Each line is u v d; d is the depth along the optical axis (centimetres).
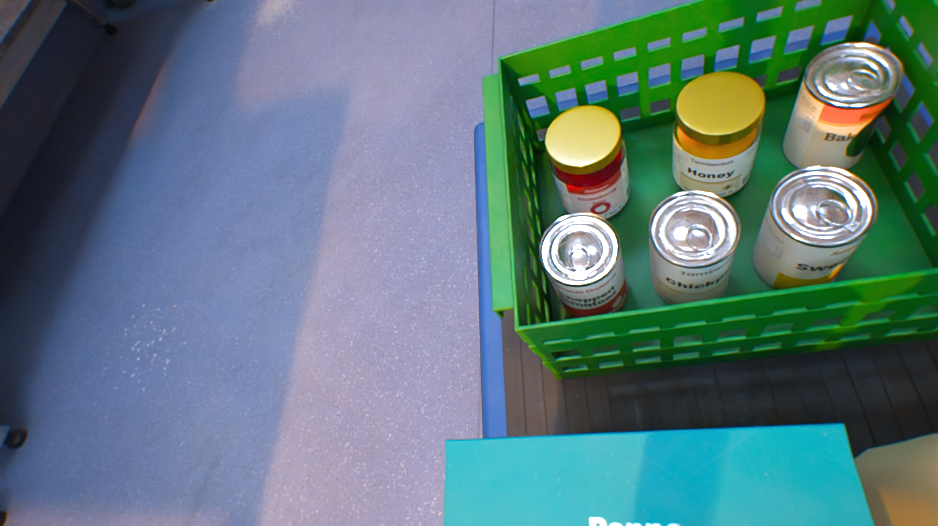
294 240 98.4
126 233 117.0
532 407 51.7
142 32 163.7
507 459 25.3
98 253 116.9
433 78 107.1
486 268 61.3
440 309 80.8
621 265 46.3
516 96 56.6
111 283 110.4
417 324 80.9
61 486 89.2
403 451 72.2
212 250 104.7
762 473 21.7
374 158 101.7
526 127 61.2
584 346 41.8
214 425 84.7
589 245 45.5
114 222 120.5
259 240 101.6
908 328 43.9
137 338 100.0
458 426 71.3
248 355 89.1
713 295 47.7
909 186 47.1
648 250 54.7
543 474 24.5
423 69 109.5
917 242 46.7
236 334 92.2
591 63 94.6
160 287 104.7
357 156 103.6
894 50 45.1
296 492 74.6
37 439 96.3
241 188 110.9
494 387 54.2
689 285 44.9
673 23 48.8
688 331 39.2
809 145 49.6
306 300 90.6
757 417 44.9
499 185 44.7
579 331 38.3
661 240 43.6
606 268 44.0
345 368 81.5
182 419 87.4
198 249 106.3
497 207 43.6
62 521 85.7
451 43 110.5
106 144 138.4
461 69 105.5
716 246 41.8
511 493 24.5
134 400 92.9
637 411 48.4
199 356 92.7
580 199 53.3
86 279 113.9
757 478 21.7
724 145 48.8
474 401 72.2
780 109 57.3
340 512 71.1
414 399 75.3
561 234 47.0
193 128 128.1
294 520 72.7
